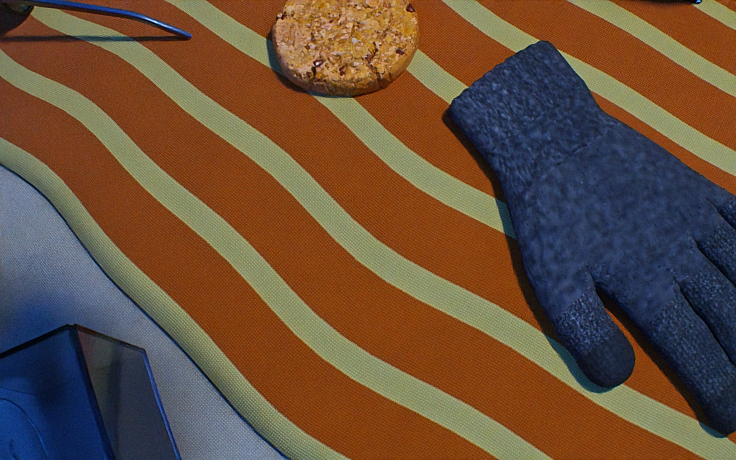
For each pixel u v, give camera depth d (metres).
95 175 0.376
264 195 0.358
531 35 0.373
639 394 0.297
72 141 0.387
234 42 0.396
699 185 0.314
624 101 0.351
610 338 0.294
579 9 0.376
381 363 0.319
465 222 0.339
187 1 0.414
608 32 0.368
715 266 0.302
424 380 0.313
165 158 0.374
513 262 0.328
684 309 0.295
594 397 0.300
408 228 0.341
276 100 0.378
